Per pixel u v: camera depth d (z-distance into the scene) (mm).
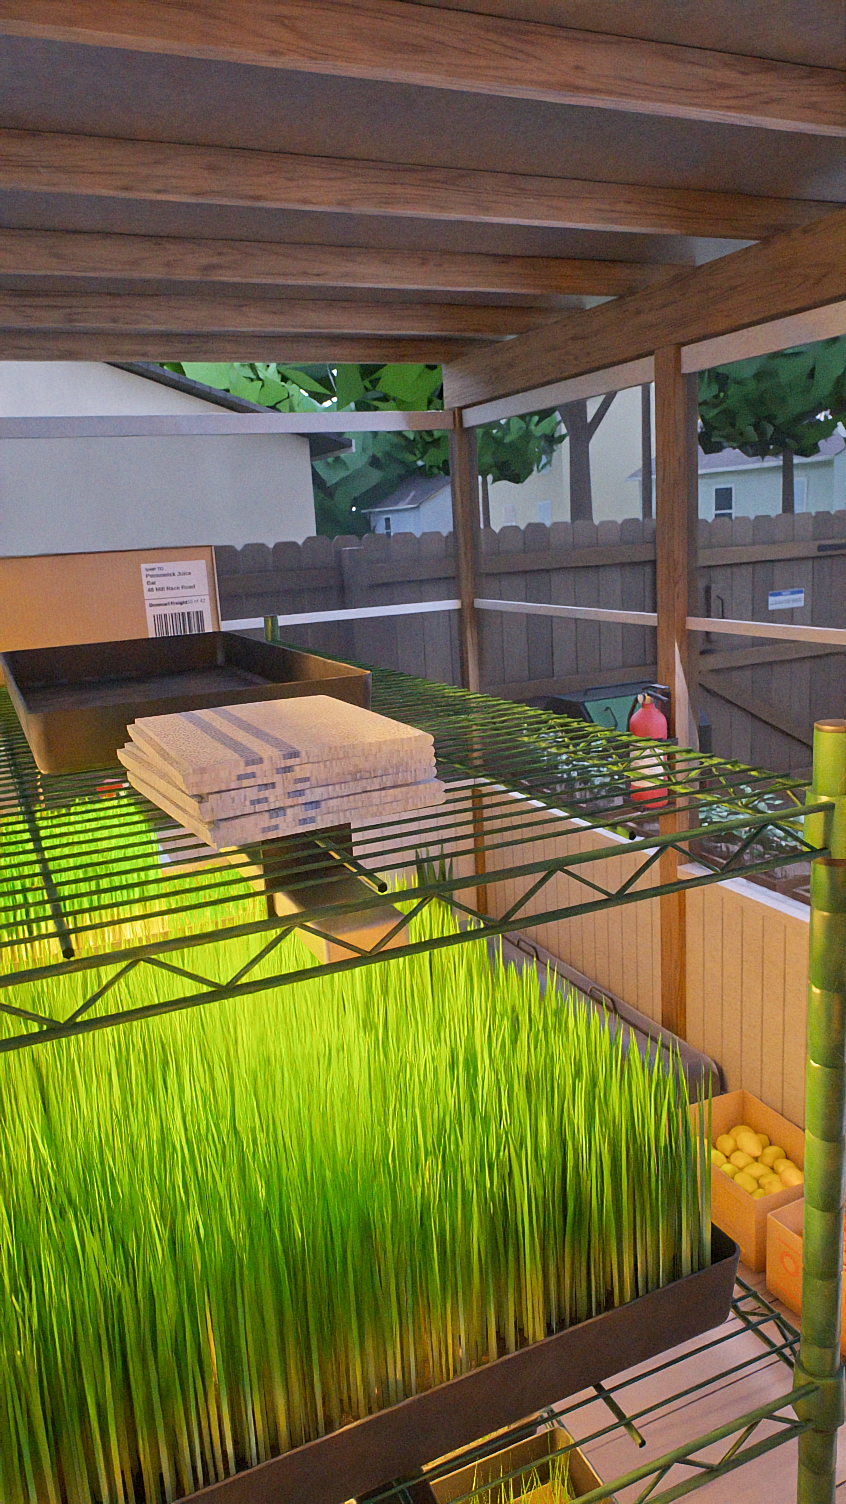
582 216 2293
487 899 4593
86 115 1780
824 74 1770
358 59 1448
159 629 1350
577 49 1579
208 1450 582
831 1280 665
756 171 2294
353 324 3351
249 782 562
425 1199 631
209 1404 574
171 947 445
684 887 558
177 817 622
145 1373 554
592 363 3254
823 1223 655
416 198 2132
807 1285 672
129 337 3645
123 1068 829
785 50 1692
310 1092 705
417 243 2709
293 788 581
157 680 1235
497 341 4222
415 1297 640
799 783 624
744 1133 2832
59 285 2917
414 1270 621
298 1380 591
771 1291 2454
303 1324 597
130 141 1895
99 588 1311
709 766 684
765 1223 2504
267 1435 593
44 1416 562
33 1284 547
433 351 4117
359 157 2059
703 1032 3261
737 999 3086
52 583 1289
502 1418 647
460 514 4238
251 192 1997
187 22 1351
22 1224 639
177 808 608
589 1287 682
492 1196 637
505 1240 686
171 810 626
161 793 644
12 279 2823
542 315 3621
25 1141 717
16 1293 592
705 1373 2238
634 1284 701
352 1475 603
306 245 2652
